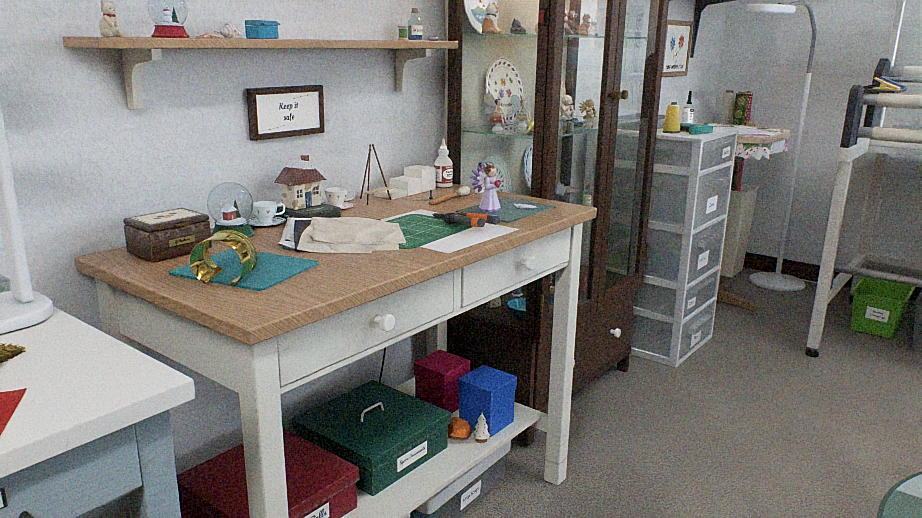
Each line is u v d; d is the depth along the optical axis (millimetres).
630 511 1820
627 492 1896
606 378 2537
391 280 1191
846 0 3266
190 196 1460
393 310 1255
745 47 3580
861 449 2115
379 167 1735
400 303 1266
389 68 1832
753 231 3758
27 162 1208
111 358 885
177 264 1252
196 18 1395
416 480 1600
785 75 3495
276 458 1098
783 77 3502
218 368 1115
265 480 1089
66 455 751
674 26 3113
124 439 800
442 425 1686
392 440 1579
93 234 1319
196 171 1459
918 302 3336
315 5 1612
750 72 3592
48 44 1199
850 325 3050
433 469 1641
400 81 1847
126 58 1287
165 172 1407
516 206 1700
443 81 2006
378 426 1635
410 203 1742
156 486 852
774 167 3621
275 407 1076
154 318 1211
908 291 3072
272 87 1549
